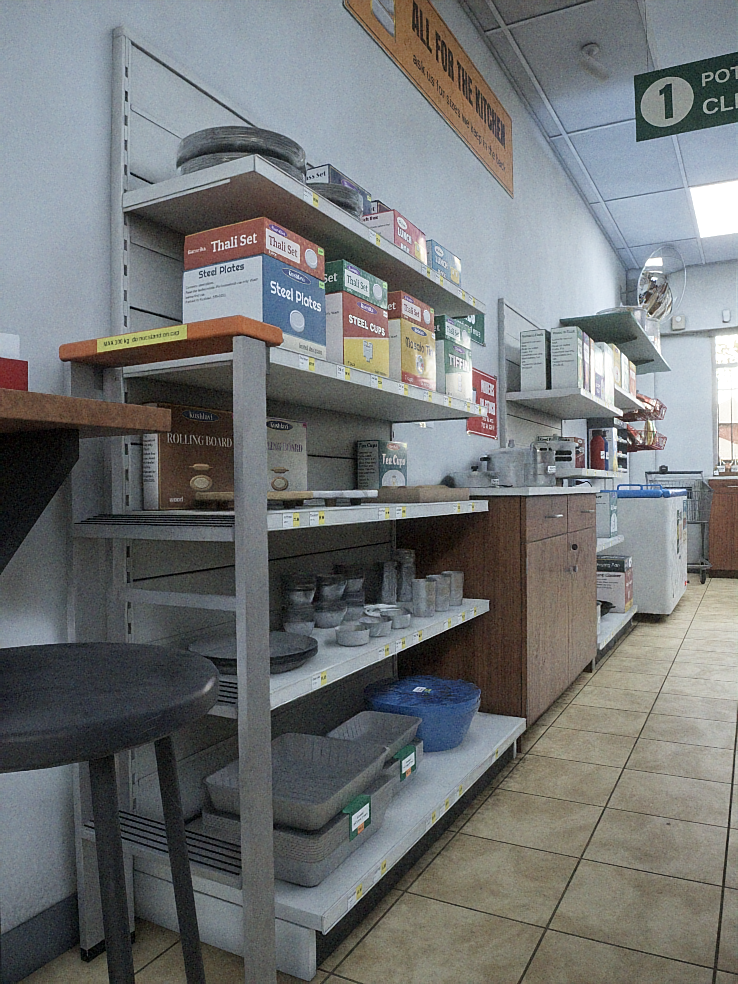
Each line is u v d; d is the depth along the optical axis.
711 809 1.879
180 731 1.569
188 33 1.624
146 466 1.458
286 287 1.378
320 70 2.130
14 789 1.232
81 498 1.284
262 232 1.320
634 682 3.159
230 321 1.080
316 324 1.473
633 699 2.903
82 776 1.277
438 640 2.470
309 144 2.077
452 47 3.064
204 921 1.342
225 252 1.361
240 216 1.475
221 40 1.727
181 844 0.724
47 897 1.285
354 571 1.986
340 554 2.179
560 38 3.452
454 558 2.439
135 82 1.454
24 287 1.258
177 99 1.564
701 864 1.599
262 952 1.113
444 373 2.082
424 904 1.473
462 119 3.159
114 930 0.529
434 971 1.257
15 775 1.235
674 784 2.050
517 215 3.909
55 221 1.314
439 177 2.939
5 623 1.224
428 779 1.809
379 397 1.837
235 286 1.345
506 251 3.725
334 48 2.203
